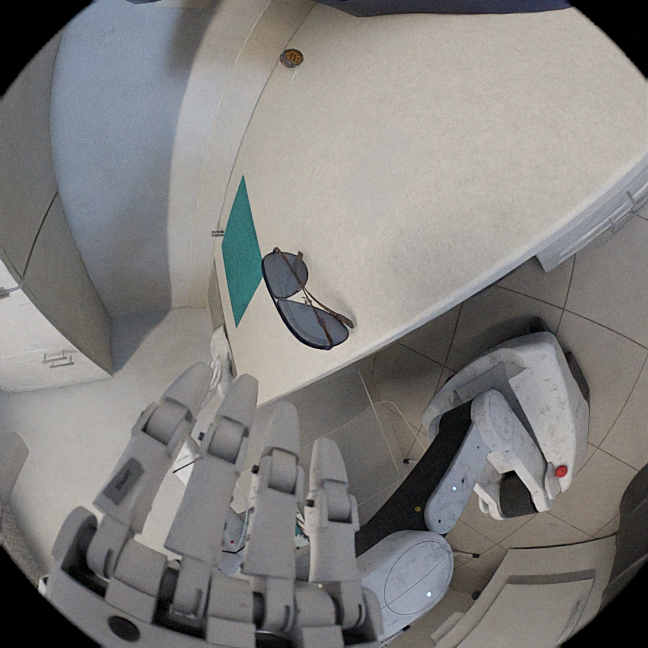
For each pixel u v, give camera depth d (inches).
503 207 4.13
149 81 8.05
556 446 15.13
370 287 8.11
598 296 18.30
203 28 5.81
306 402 48.42
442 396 29.54
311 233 10.55
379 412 55.93
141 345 35.50
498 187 4.08
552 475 14.07
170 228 24.98
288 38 9.24
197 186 21.56
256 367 20.21
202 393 2.94
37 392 18.08
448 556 7.79
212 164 19.30
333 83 7.47
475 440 15.96
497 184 4.08
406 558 7.39
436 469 14.31
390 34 4.29
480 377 26.15
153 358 35.97
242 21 6.54
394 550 7.68
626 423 12.63
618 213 7.95
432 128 4.93
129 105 8.92
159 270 30.72
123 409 29.00
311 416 47.50
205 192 22.21
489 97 3.25
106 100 6.84
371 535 10.23
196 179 20.64
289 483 2.43
